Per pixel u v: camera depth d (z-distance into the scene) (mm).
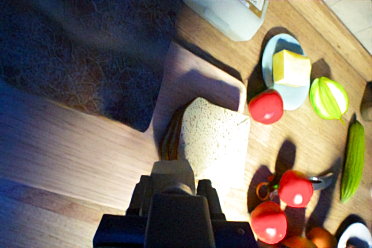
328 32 506
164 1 352
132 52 191
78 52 167
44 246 265
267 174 424
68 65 163
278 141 441
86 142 275
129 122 190
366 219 562
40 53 152
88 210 289
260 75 430
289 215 443
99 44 180
